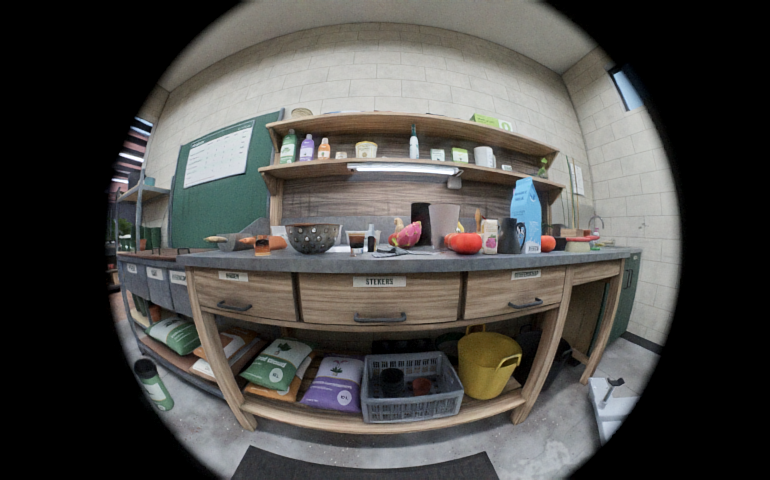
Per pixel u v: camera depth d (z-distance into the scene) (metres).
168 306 0.502
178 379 0.518
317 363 0.919
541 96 1.167
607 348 0.793
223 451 0.280
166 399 0.295
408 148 1.107
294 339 0.899
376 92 1.090
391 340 1.151
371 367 0.820
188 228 1.015
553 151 0.989
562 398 0.591
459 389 0.583
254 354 0.890
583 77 0.855
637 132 0.527
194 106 0.930
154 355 0.472
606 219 1.132
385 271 0.416
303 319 0.462
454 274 0.458
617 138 0.784
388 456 0.493
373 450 0.523
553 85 1.165
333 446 0.520
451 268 0.426
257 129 1.014
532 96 1.161
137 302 0.759
